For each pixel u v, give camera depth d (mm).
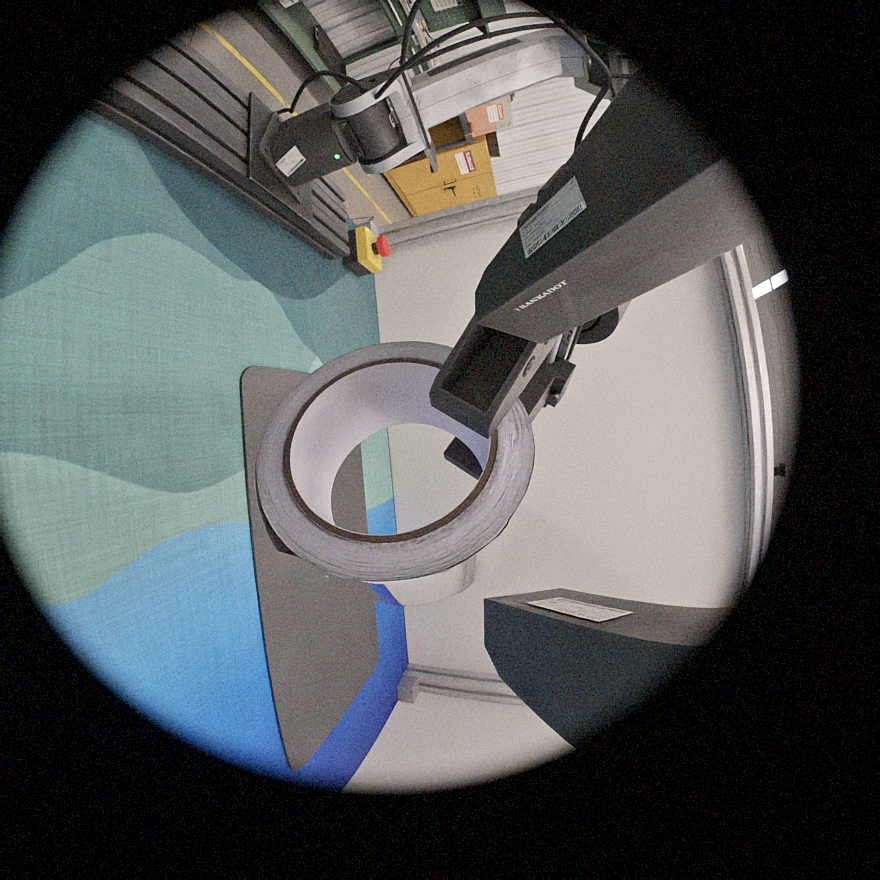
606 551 618
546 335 102
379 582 103
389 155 409
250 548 384
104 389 261
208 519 338
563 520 650
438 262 762
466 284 737
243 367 408
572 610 62
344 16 2238
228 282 399
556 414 664
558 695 53
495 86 358
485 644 71
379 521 698
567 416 656
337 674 490
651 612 57
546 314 91
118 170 278
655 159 55
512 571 680
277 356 467
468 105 374
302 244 552
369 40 2493
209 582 327
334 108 361
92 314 256
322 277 598
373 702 583
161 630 272
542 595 77
